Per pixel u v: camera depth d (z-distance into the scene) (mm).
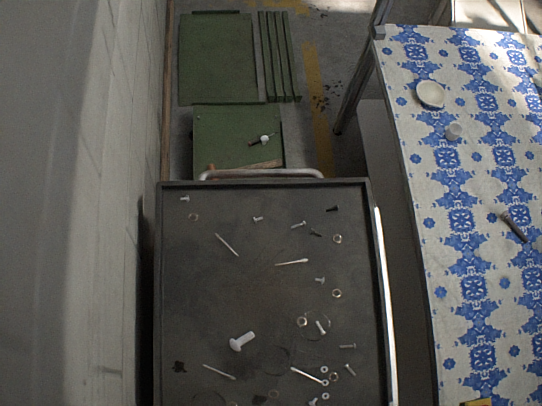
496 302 1260
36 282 465
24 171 440
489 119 1524
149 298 1357
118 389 827
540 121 1525
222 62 2503
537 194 1404
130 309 1019
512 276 1291
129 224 1054
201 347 1029
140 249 1213
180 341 1035
